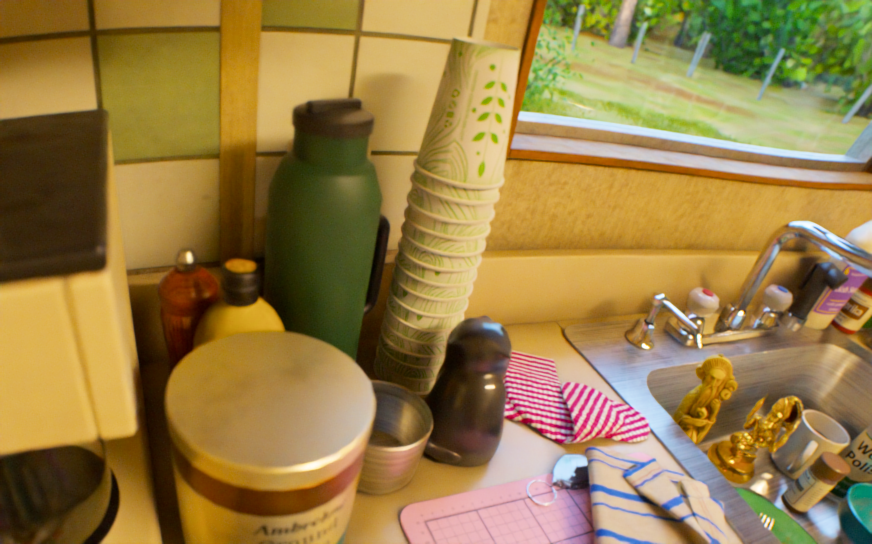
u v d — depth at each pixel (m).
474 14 0.440
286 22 0.412
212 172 0.489
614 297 0.709
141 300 0.531
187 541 0.402
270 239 0.442
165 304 0.452
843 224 0.785
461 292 0.501
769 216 0.721
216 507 0.330
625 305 0.726
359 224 0.412
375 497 0.478
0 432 0.254
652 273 0.696
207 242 0.536
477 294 0.641
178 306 0.446
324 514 0.342
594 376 0.628
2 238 0.211
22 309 0.215
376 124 0.495
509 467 0.512
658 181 0.625
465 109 0.390
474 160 0.411
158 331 0.561
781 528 0.669
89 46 0.386
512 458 0.521
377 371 0.597
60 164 0.275
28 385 0.240
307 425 0.322
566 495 0.487
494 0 0.436
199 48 0.410
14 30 0.361
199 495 0.334
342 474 0.327
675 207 0.662
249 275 0.390
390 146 0.514
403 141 0.514
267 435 0.314
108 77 0.407
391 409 0.509
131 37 0.390
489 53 0.361
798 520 0.701
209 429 0.314
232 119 0.458
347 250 0.423
